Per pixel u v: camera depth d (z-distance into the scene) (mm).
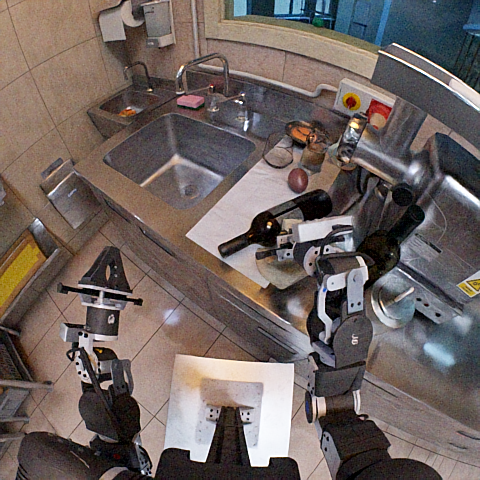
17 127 756
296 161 730
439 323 423
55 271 1435
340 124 720
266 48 668
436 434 529
